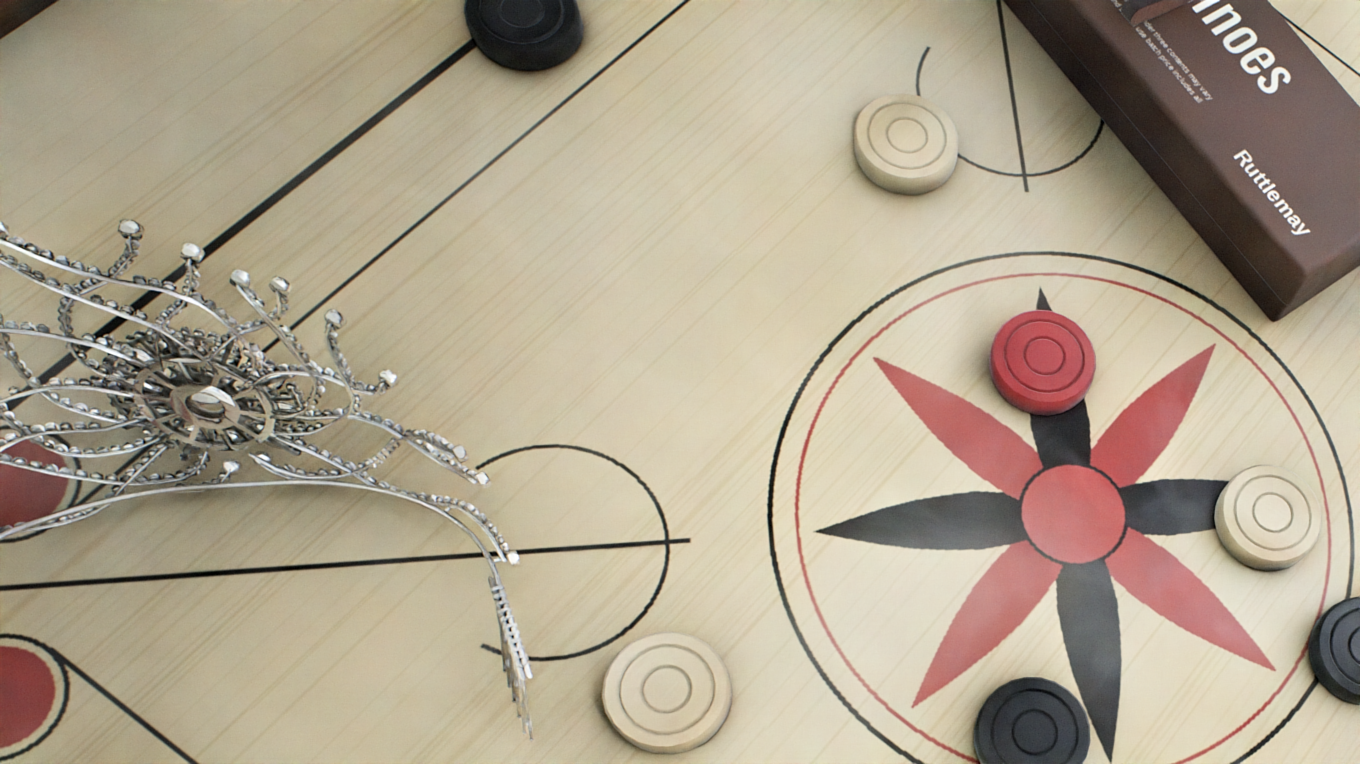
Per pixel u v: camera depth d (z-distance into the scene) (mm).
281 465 307
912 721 320
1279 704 340
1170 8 357
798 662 318
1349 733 342
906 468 338
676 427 329
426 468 314
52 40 325
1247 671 341
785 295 345
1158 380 360
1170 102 350
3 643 285
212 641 293
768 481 330
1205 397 361
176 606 294
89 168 318
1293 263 345
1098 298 364
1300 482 350
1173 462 354
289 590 300
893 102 359
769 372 338
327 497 307
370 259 325
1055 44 375
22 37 324
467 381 322
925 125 359
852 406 340
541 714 303
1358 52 407
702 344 337
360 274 324
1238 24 362
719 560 322
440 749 297
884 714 319
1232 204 350
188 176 322
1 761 279
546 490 318
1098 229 370
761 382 337
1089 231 369
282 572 301
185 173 322
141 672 289
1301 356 371
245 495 304
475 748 298
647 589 316
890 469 337
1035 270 362
